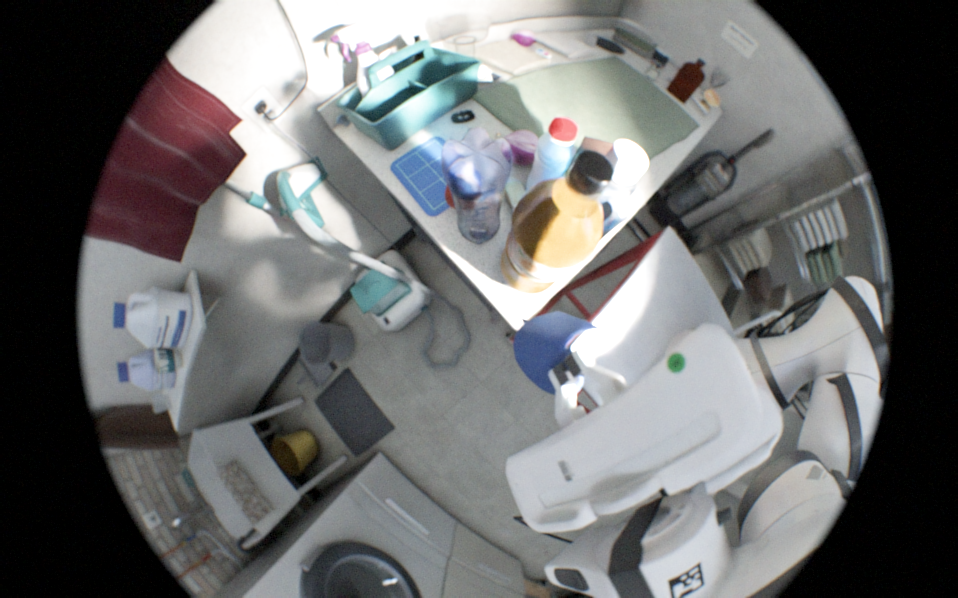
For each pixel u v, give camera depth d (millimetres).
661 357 356
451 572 729
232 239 419
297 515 868
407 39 330
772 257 676
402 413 1245
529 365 223
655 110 432
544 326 218
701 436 77
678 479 77
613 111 426
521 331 239
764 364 149
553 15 402
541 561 1130
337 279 1063
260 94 204
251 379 929
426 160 411
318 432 1229
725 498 861
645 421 104
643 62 470
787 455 56
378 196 841
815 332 78
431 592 541
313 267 850
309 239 718
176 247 169
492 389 1256
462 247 397
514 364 1266
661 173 413
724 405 70
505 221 401
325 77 297
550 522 123
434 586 585
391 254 1119
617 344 359
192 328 308
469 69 331
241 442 605
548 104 425
